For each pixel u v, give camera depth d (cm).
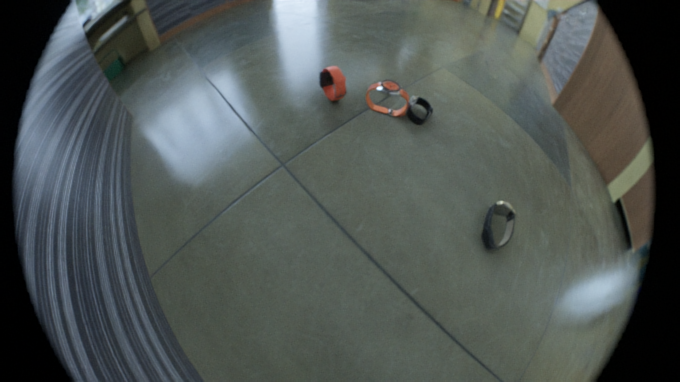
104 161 21.1
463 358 17.2
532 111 45.9
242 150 33.1
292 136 34.4
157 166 32.0
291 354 18.9
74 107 10.7
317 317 21.4
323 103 38.7
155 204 27.8
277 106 38.5
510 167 32.4
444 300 21.8
